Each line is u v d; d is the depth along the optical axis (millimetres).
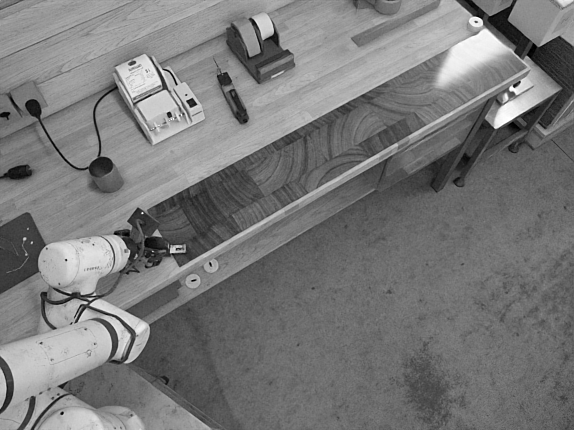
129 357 1073
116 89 1680
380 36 1781
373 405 2074
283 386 2110
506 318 2233
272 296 2284
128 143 1583
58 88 1566
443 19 1818
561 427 2029
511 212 2467
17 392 731
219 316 2244
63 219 1466
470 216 2458
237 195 1494
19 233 1443
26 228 1450
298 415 2059
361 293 2288
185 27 1663
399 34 1785
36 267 1396
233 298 2281
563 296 2276
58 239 1437
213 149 1571
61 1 1343
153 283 1378
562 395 2085
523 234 2414
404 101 1647
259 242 2186
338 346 2183
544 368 2134
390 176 1903
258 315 2245
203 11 1652
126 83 1497
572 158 2605
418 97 1654
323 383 2114
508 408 2064
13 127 1586
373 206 2485
